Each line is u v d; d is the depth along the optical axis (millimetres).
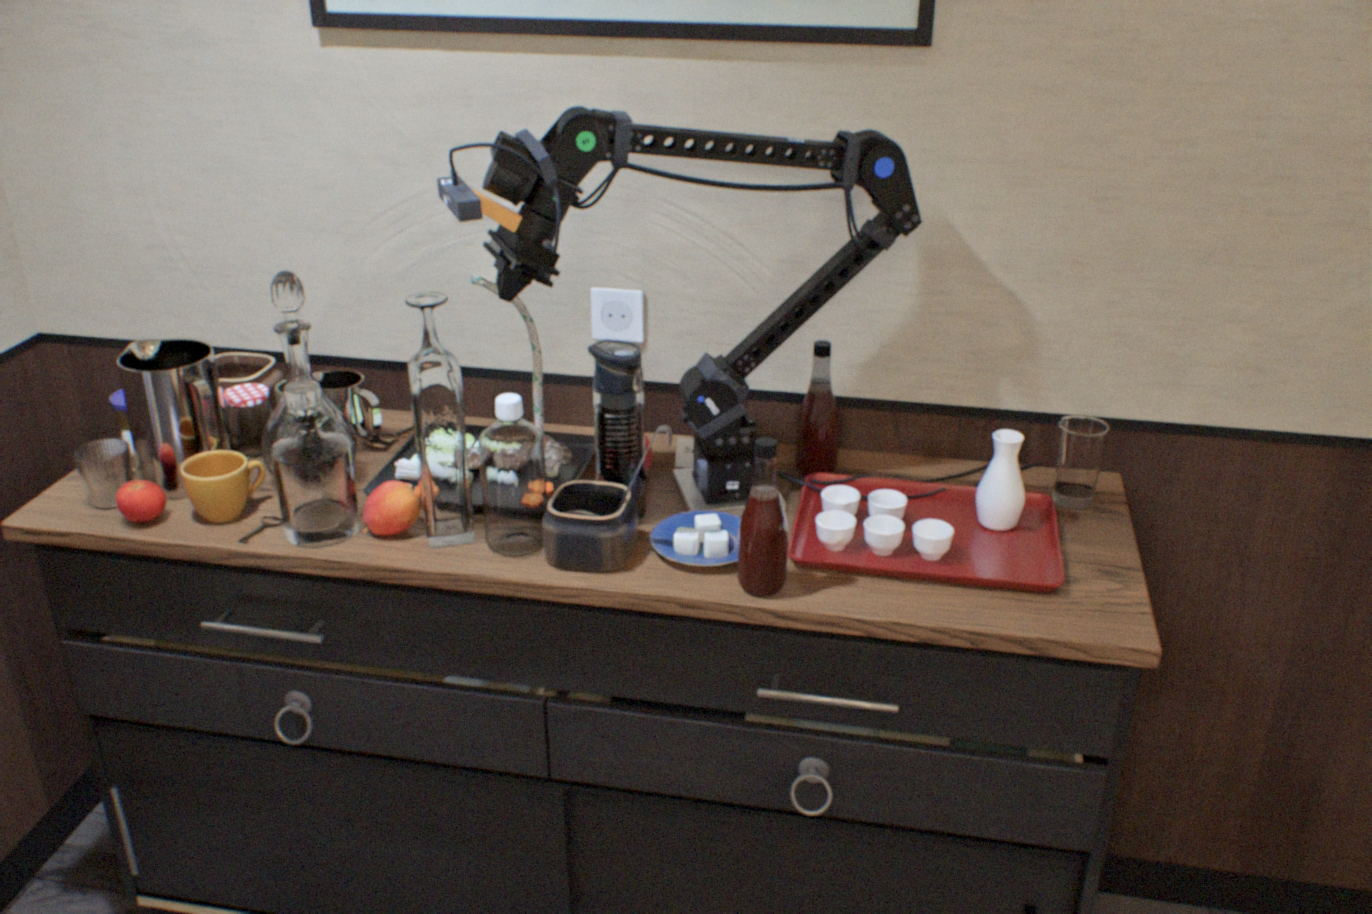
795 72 1784
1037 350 1893
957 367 1930
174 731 1976
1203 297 1812
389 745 1873
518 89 1872
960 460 1988
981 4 1698
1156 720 2136
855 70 1767
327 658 1821
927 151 1797
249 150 2000
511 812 1917
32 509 1840
